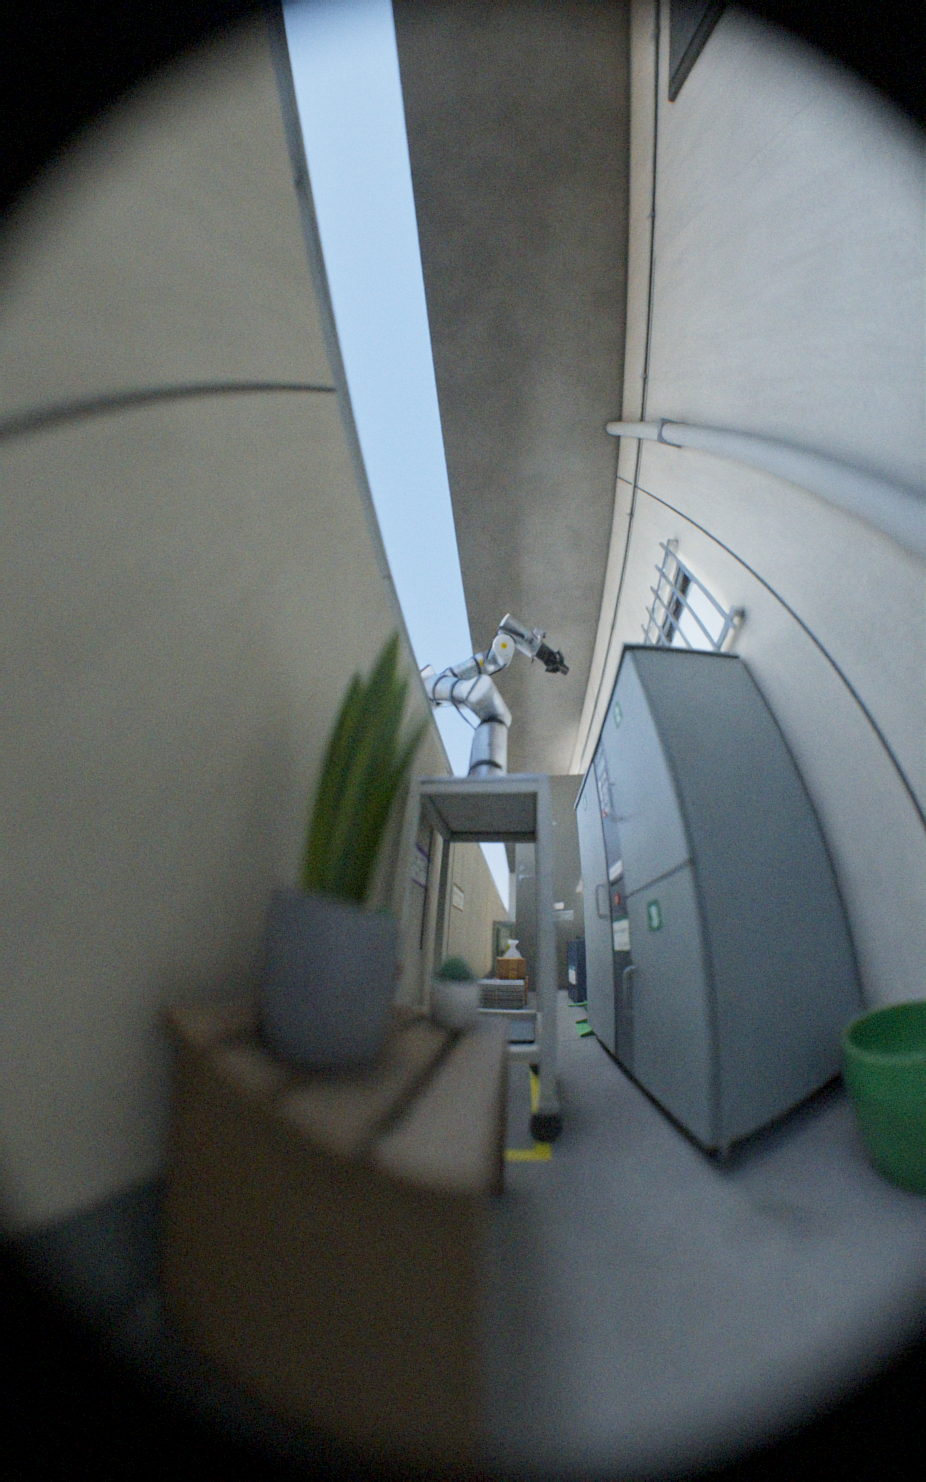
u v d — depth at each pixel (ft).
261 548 0.775
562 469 4.560
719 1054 0.650
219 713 0.674
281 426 0.654
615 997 1.983
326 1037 0.411
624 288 1.563
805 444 0.741
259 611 0.834
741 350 0.793
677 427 1.877
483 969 6.749
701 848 1.272
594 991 2.640
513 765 12.966
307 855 0.776
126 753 0.316
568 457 4.347
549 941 1.647
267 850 0.873
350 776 0.876
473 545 5.990
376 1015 0.537
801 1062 0.441
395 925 0.724
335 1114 0.244
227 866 0.650
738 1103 0.465
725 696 1.864
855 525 0.621
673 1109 0.705
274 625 0.936
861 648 0.789
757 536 1.569
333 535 1.270
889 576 0.493
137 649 0.336
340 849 0.766
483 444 4.234
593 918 3.091
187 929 0.423
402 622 2.638
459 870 4.624
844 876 0.860
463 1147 0.240
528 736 11.365
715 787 1.459
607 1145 0.728
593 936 3.004
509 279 1.701
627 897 2.105
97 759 0.230
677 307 1.080
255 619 0.818
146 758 0.381
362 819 0.873
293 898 0.556
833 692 1.064
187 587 0.476
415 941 2.401
